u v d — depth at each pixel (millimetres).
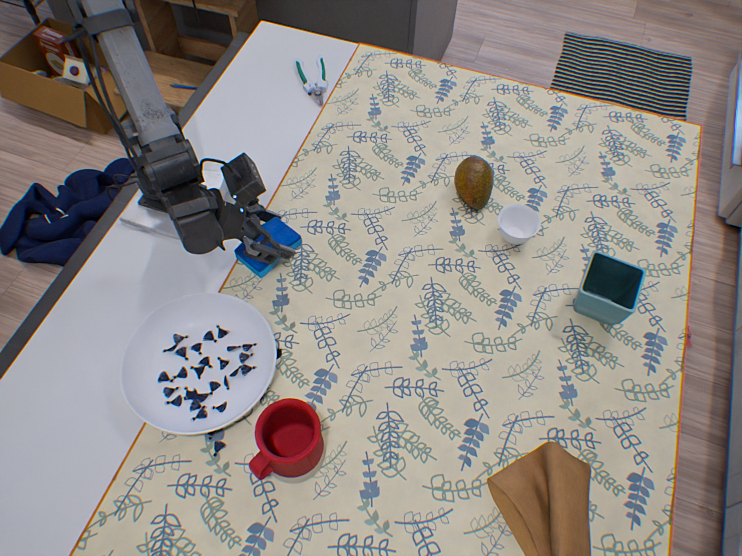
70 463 875
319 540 827
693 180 1192
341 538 829
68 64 2111
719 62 2534
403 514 847
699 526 1548
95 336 984
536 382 957
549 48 2558
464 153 1217
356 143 1225
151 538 823
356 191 1158
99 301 1018
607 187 1177
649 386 958
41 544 817
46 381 941
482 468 883
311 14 1998
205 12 2153
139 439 895
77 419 910
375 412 925
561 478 826
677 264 1084
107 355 966
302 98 1293
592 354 985
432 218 1127
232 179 925
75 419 910
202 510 844
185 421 893
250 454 887
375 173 1183
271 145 1218
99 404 923
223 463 879
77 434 898
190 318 984
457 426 916
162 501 849
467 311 1023
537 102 1302
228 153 1204
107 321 999
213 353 963
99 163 2159
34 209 1989
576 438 910
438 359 975
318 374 956
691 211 1150
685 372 1776
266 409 815
